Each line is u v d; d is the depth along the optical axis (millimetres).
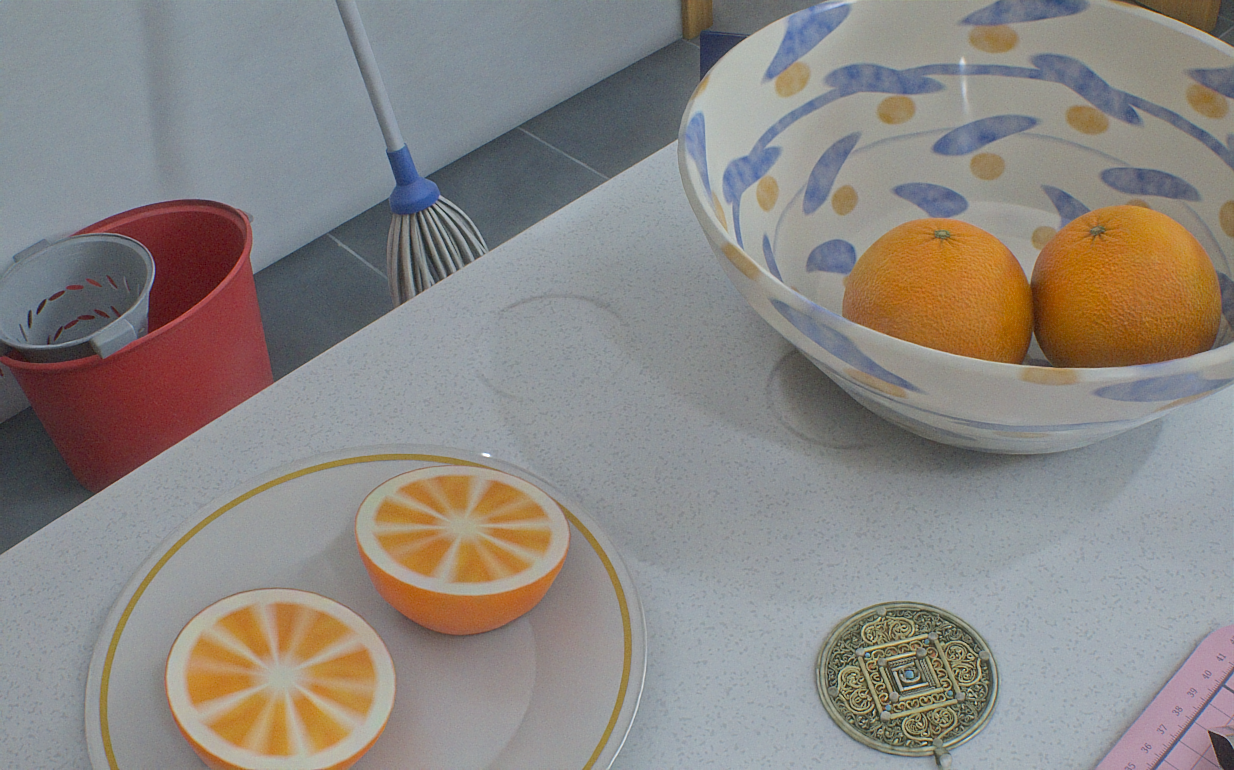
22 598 522
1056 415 457
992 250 518
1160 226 507
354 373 606
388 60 2114
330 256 2151
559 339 614
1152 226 506
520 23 2271
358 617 469
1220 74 581
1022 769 446
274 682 441
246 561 518
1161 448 546
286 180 2088
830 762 454
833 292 606
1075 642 481
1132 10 605
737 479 548
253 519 528
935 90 639
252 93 1965
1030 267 618
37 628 511
